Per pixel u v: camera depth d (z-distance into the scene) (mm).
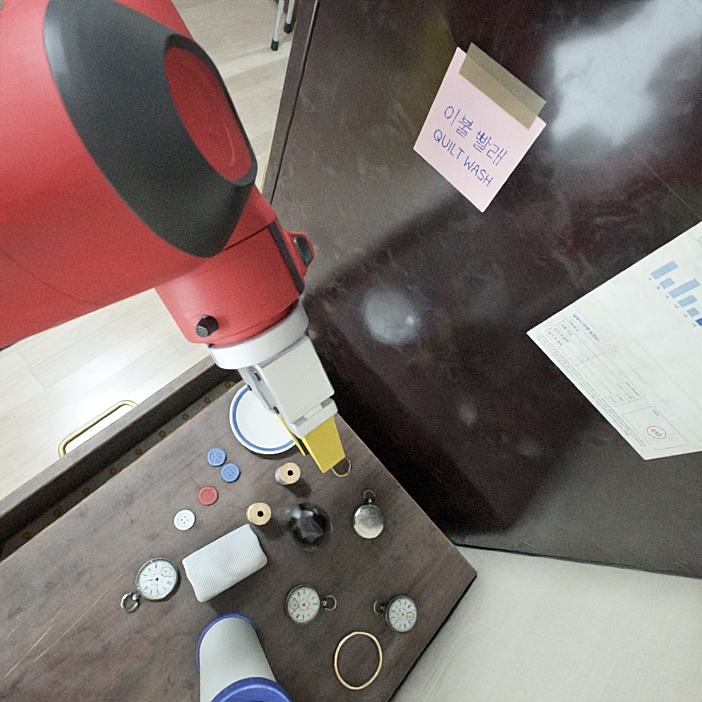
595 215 268
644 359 303
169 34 136
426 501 749
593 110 235
